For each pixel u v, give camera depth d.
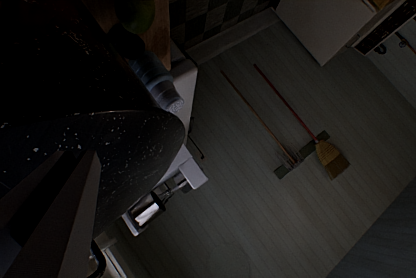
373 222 2.006
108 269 1.126
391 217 1.911
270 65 2.274
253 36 2.336
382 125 2.313
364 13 1.736
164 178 1.069
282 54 2.338
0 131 0.078
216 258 1.707
